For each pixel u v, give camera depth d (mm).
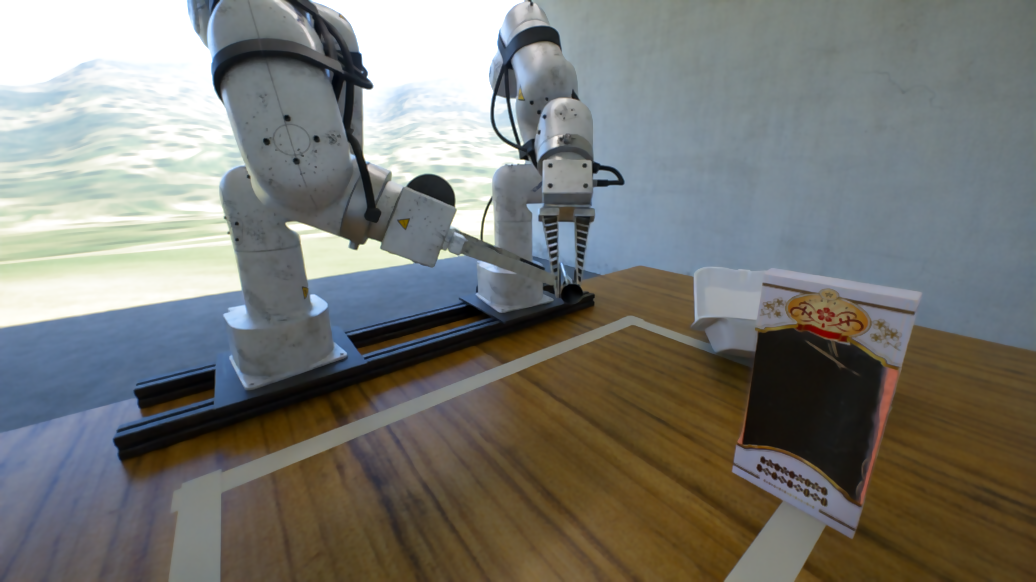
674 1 2892
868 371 291
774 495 359
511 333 727
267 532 330
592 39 3573
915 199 2022
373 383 561
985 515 337
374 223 341
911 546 310
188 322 2862
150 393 513
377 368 579
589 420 472
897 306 271
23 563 306
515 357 633
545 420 473
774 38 2415
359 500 361
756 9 2470
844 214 2272
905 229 2071
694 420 469
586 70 3690
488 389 541
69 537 328
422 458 413
